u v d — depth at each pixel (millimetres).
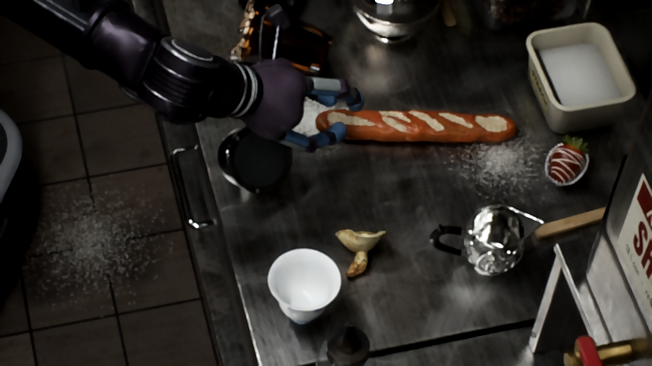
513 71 1982
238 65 1666
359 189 1866
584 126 1917
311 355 1731
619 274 1464
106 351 2636
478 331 1762
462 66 1984
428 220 1843
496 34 2018
